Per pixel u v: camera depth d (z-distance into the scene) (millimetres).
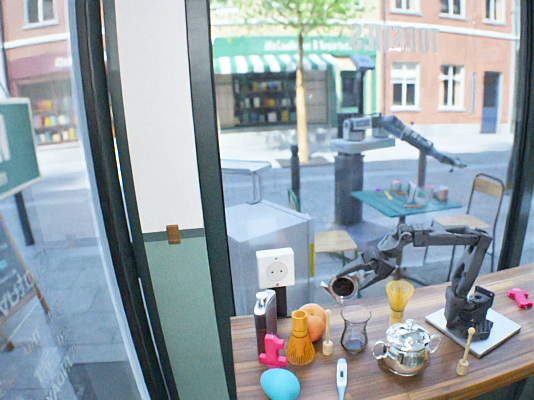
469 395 584
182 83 731
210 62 748
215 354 944
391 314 759
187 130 761
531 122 944
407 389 589
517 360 616
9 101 326
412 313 817
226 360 980
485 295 725
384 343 634
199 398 983
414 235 661
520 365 602
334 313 842
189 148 773
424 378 610
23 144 354
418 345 597
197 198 809
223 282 905
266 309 693
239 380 638
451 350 676
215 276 896
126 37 681
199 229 831
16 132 340
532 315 749
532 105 930
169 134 757
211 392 983
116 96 715
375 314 826
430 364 644
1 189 307
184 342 915
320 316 728
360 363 668
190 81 751
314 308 742
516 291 835
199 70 747
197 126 782
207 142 796
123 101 718
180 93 736
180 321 894
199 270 862
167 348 912
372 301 882
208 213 845
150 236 814
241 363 685
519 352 637
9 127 325
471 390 580
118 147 747
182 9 685
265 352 699
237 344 744
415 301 866
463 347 679
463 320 707
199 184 824
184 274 858
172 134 758
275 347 644
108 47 683
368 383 614
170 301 872
